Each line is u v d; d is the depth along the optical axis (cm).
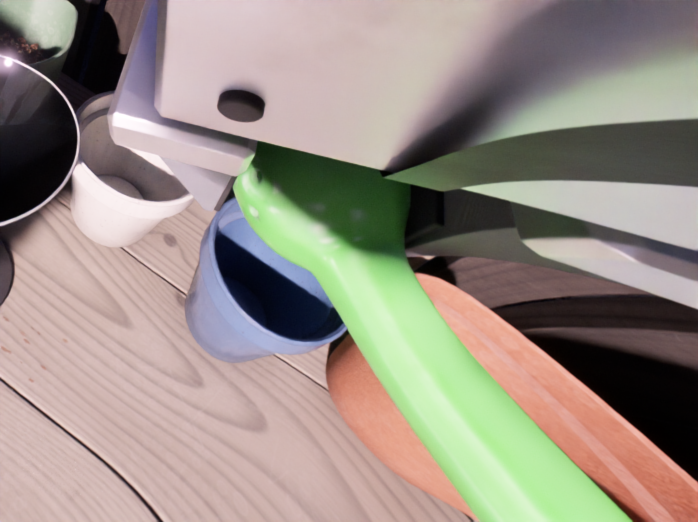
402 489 31.3
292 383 33.7
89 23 55.3
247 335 27.6
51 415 29.0
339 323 28.8
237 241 36.4
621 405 42.8
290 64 5.3
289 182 11.6
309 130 6.4
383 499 30.6
